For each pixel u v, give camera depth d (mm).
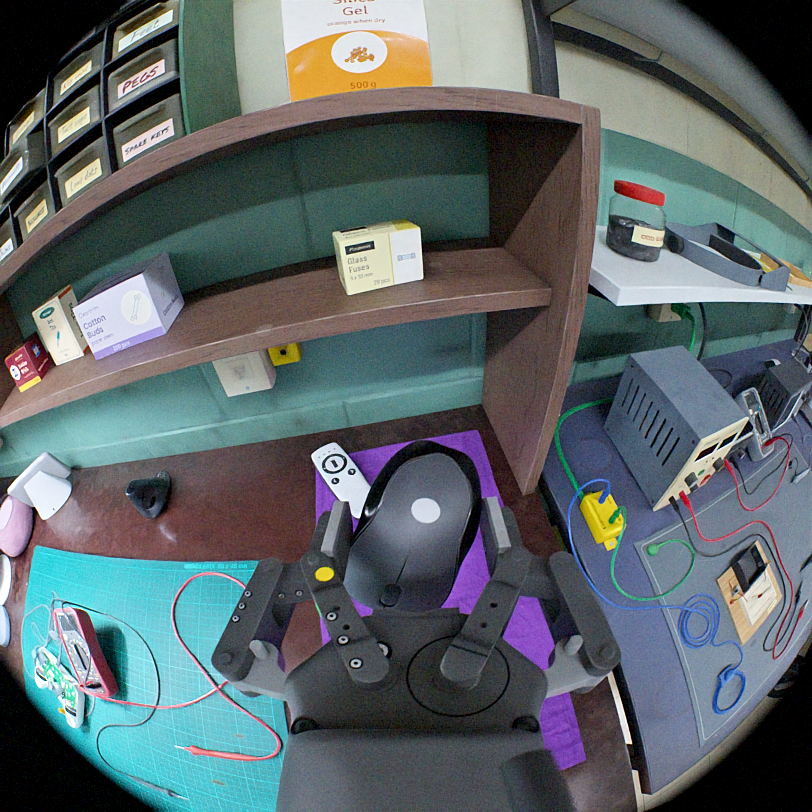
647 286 258
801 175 267
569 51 237
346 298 300
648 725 179
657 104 274
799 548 244
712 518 361
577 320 281
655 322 552
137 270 270
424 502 155
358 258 285
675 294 264
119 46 72
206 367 467
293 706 73
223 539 432
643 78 247
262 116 146
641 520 395
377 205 371
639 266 294
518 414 434
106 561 379
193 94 143
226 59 181
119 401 467
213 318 307
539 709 69
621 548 373
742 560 288
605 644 83
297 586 127
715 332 599
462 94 155
